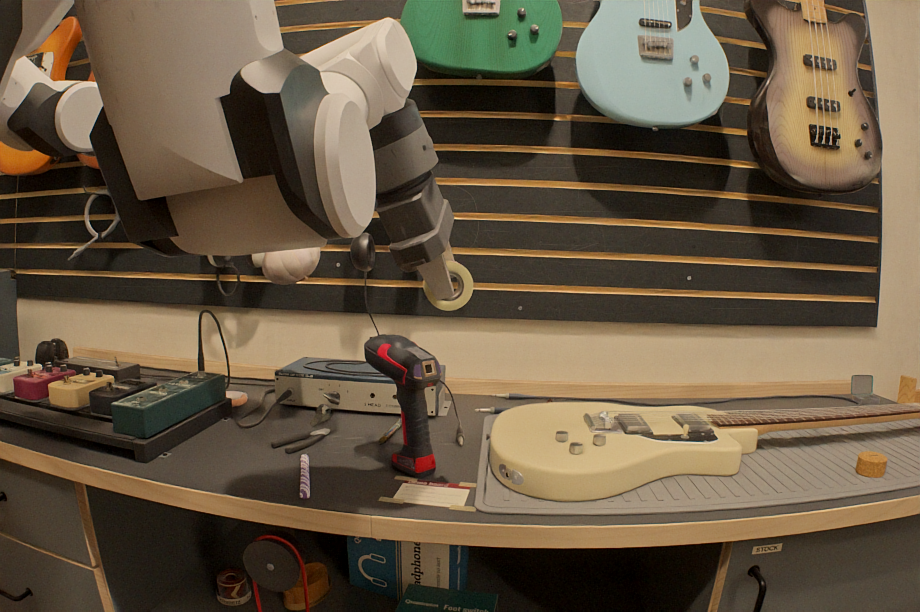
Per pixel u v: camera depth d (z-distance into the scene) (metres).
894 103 1.096
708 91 0.987
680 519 0.569
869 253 1.108
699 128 1.126
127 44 0.163
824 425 0.755
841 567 0.576
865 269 1.125
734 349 1.158
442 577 0.874
